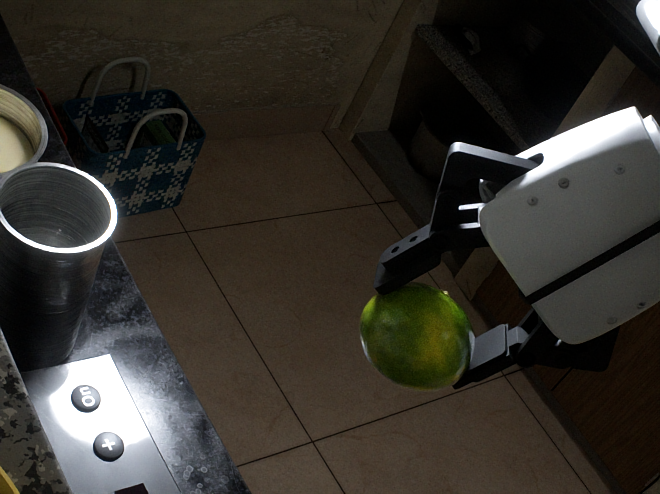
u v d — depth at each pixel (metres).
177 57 2.191
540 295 0.476
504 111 2.331
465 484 1.994
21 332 0.724
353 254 2.388
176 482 0.752
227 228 2.267
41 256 0.666
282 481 1.813
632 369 2.046
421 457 2.000
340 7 2.367
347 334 2.176
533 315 0.518
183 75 2.251
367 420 2.014
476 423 2.138
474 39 2.476
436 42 2.452
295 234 2.352
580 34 2.723
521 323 0.524
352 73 2.605
